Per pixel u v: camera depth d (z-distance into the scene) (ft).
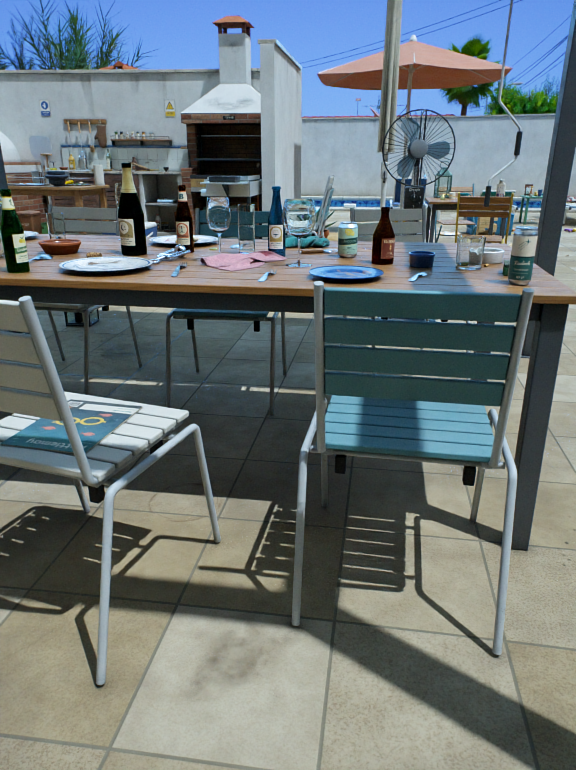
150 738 3.908
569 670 4.435
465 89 113.242
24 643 4.667
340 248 6.690
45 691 4.253
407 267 6.124
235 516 6.292
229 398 9.413
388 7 16.590
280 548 5.776
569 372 10.589
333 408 5.198
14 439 4.580
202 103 26.184
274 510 6.400
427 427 4.832
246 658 4.513
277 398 9.415
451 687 4.280
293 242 7.477
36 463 4.270
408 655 4.546
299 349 11.868
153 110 28.227
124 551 5.736
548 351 5.071
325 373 4.143
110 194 27.854
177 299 5.464
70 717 4.057
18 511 6.394
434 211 17.511
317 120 58.576
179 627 4.810
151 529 6.073
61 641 4.682
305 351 11.744
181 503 6.530
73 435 3.828
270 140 21.576
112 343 12.228
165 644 4.644
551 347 5.056
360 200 57.398
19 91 28.858
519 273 5.176
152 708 4.114
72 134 29.169
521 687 4.288
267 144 21.637
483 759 3.783
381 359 3.994
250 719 4.032
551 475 7.136
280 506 6.474
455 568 5.506
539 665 4.473
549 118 55.662
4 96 29.044
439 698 4.193
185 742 3.880
